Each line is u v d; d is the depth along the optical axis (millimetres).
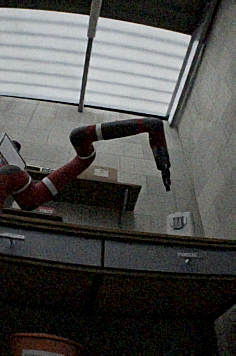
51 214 1697
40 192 1481
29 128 2682
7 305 1458
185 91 2895
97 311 1486
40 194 1479
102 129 1455
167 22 2668
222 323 1606
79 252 1054
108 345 1411
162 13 2630
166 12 2608
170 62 2979
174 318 1530
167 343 1469
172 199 2345
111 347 1405
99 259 1049
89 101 3255
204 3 2430
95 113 3099
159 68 3051
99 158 2550
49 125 2777
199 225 2188
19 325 1391
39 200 1478
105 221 2048
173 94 3180
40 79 3056
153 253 1114
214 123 2228
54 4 2494
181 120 3062
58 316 1481
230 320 1546
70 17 2612
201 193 2309
